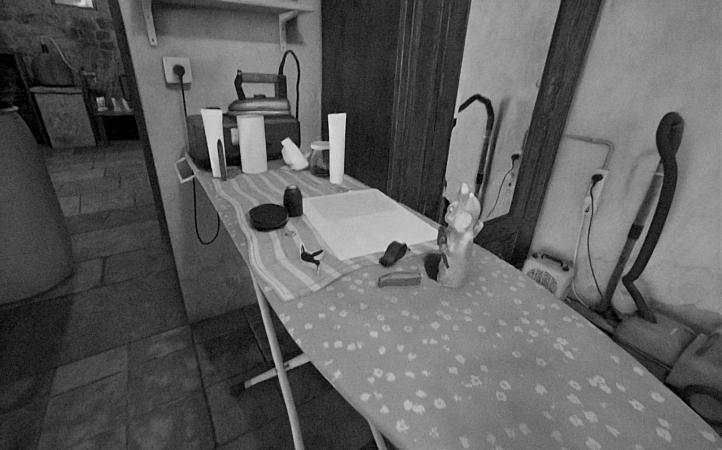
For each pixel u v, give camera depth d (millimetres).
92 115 4967
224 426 1150
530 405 311
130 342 1477
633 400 321
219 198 760
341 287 469
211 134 857
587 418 302
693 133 1334
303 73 1447
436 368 346
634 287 1411
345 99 1344
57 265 1801
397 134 1120
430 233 625
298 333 386
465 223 428
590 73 1586
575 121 1678
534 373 344
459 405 309
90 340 1481
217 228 1494
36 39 4400
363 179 1340
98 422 1155
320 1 1376
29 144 1629
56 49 4527
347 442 1112
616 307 1680
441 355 362
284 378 861
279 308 425
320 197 780
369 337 384
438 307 435
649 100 1426
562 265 1738
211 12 1193
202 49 1218
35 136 4728
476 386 328
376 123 1195
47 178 1738
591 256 1732
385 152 1182
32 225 1648
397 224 658
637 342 1370
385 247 572
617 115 1528
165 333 1532
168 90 1208
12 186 1552
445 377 336
